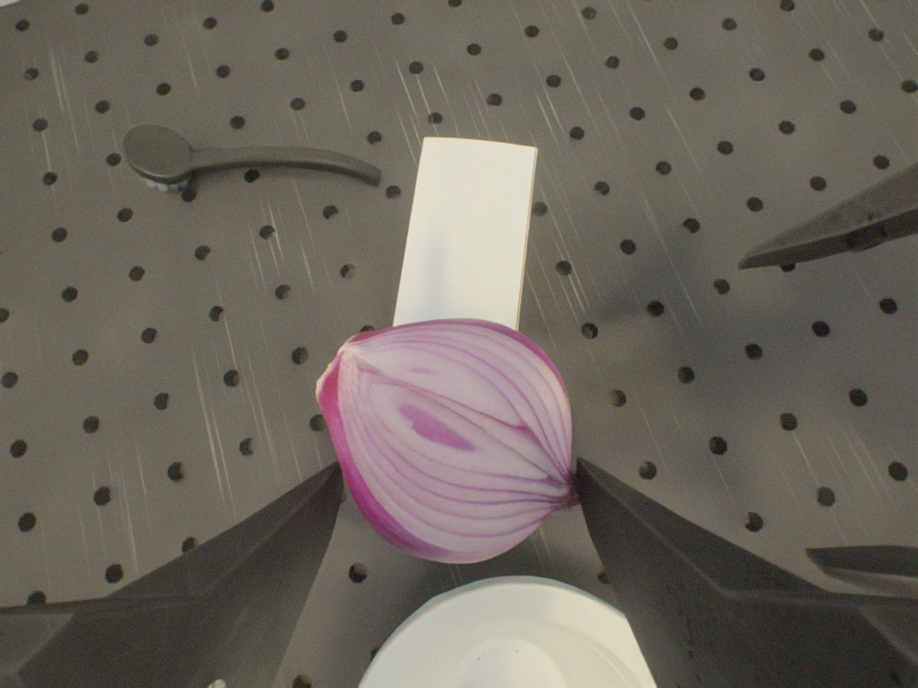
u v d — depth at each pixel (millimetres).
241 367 285
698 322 283
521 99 319
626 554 91
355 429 101
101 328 293
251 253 301
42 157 320
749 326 282
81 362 296
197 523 267
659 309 292
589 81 321
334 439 107
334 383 109
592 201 302
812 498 260
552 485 113
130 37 339
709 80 318
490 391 109
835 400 271
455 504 99
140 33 340
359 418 104
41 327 294
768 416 270
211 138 320
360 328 288
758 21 327
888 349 276
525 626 213
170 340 290
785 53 321
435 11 337
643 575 85
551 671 237
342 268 299
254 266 299
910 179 73
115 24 342
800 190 299
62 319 295
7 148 322
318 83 327
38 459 277
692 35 326
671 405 273
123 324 293
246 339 289
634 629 90
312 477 108
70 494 272
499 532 99
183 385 284
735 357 278
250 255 301
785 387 273
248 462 273
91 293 298
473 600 192
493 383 108
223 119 323
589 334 295
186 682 62
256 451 274
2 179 317
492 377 107
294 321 290
